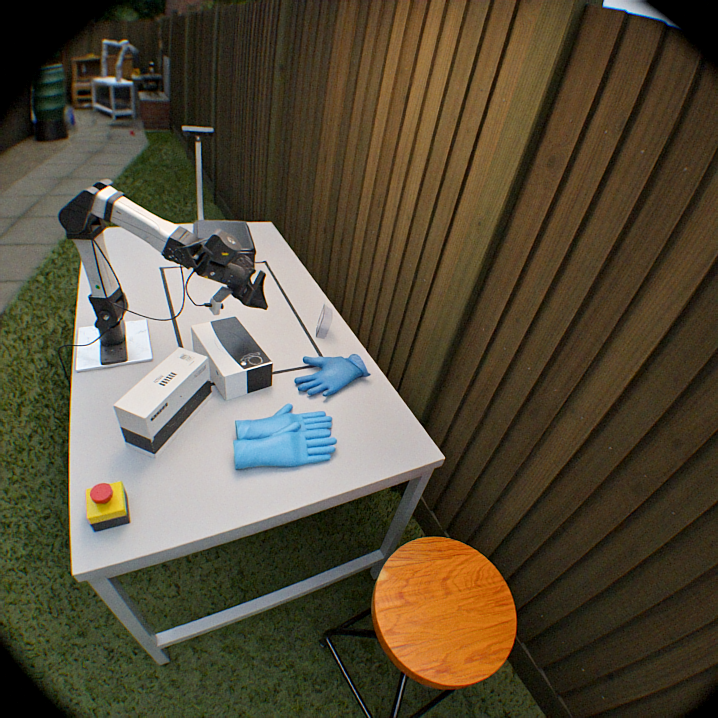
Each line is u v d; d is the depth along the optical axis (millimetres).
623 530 918
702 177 635
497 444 1230
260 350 1083
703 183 644
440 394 1450
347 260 1834
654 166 704
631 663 938
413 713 1196
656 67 648
